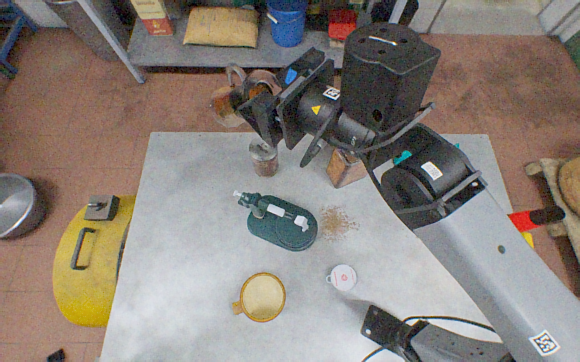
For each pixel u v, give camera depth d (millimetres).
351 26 1652
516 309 189
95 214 835
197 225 673
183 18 1802
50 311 1304
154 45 1704
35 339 1259
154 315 595
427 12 1923
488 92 1876
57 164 1598
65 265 786
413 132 253
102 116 1732
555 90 1896
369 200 708
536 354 187
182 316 596
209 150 753
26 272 1369
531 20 2165
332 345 581
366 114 223
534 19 2170
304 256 650
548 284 196
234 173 729
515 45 2054
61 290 786
